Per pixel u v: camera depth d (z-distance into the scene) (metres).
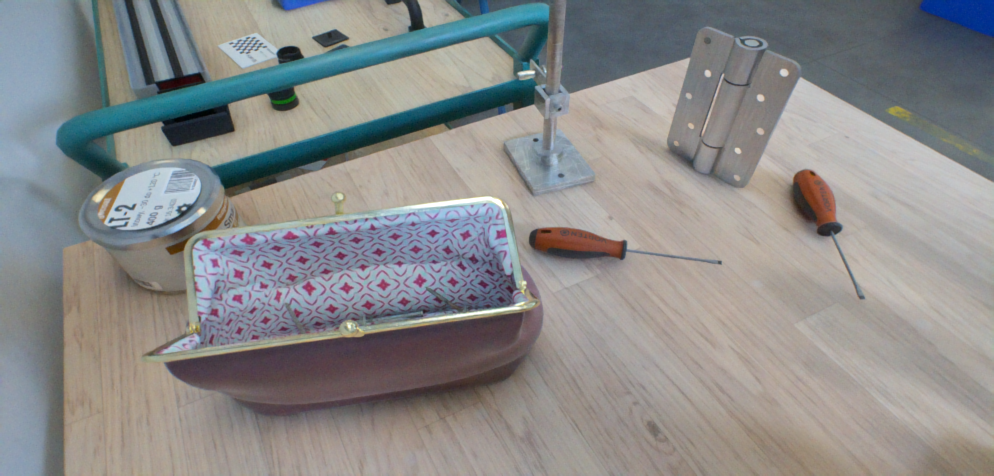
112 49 0.808
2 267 0.421
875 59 2.225
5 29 0.639
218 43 0.810
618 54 2.314
